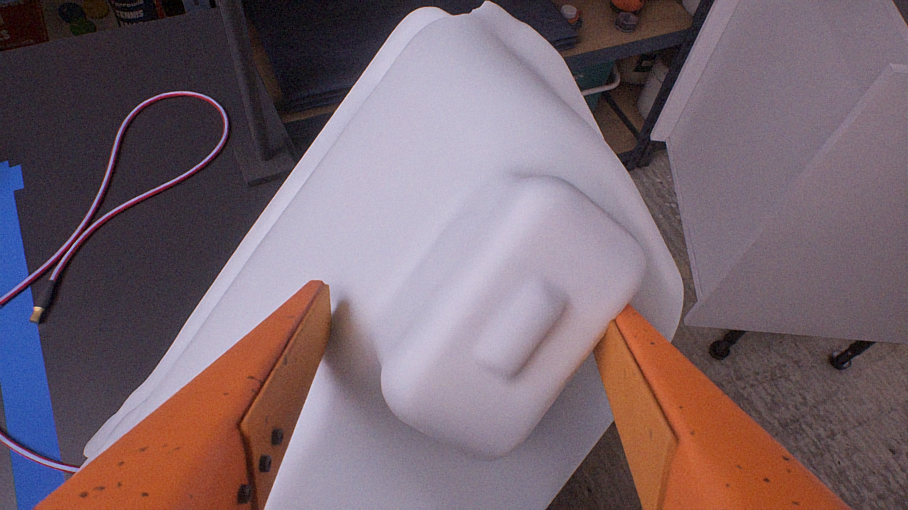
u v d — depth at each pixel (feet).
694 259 4.995
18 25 4.015
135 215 2.295
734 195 4.443
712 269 4.681
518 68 0.556
